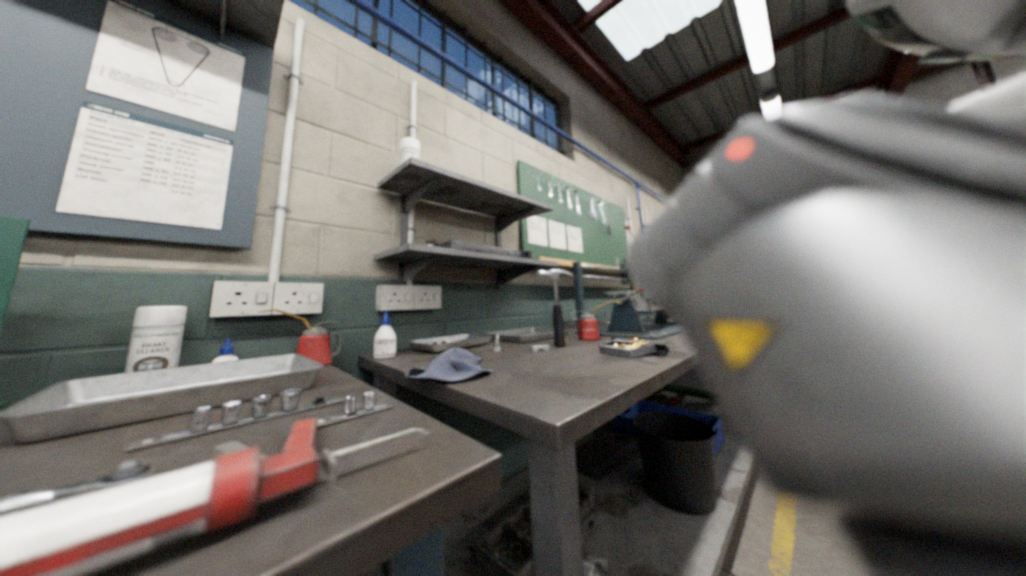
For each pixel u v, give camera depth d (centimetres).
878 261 5.8
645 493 103.3
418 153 97.5
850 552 93.3
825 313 6.1
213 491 18.4
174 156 63.2
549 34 181.8
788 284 6.9
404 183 92.0
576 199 172.0
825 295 6.2
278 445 30.8
